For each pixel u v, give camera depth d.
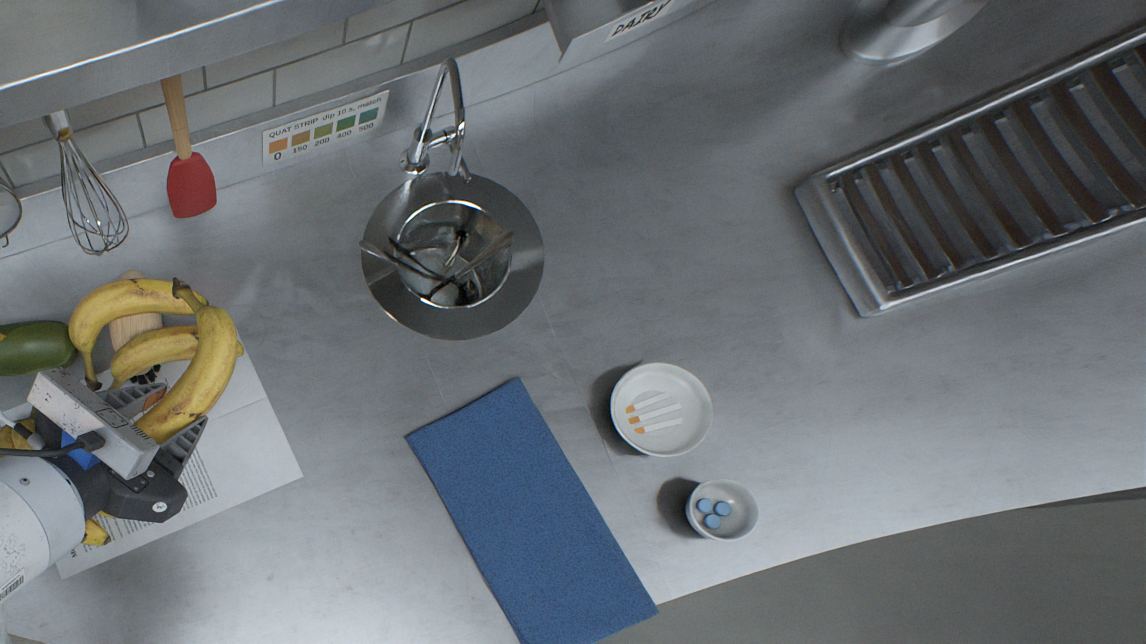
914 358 0.830
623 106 0.889
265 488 0.819
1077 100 0.863
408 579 0.800
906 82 0.880
